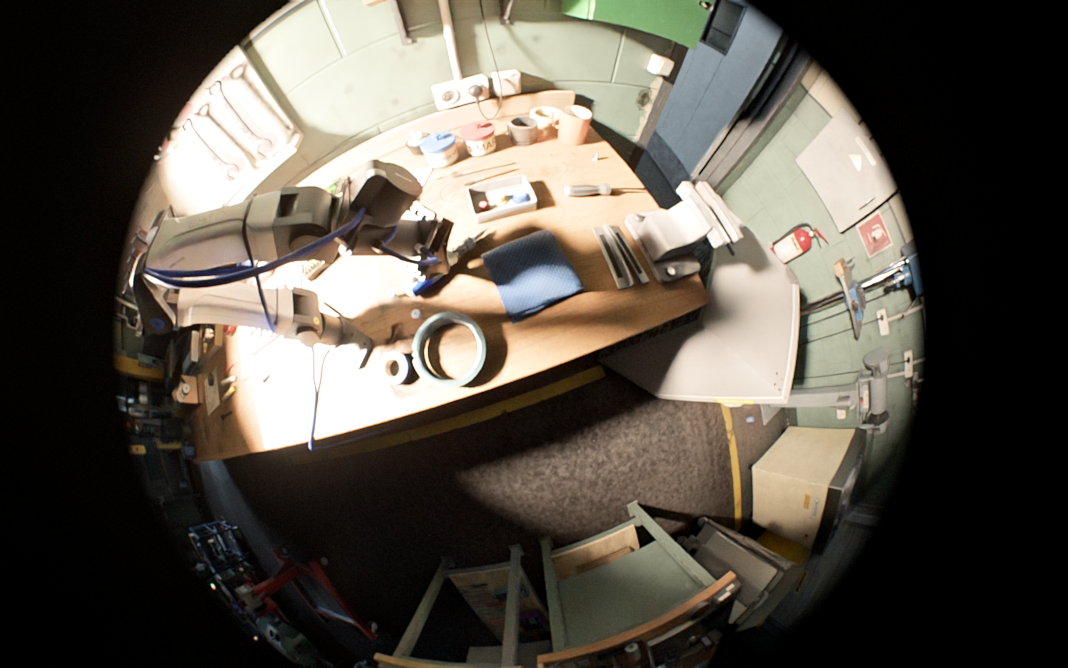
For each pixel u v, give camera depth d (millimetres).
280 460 1160
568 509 1129
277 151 290
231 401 381
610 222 448
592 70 409
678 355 646
